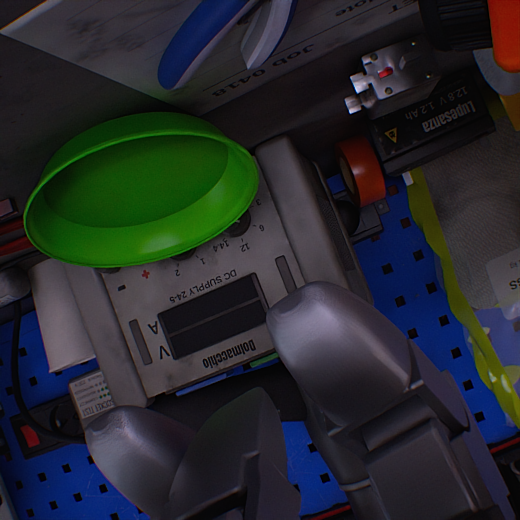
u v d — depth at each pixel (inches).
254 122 20.59
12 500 37.47
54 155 15.87
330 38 16.16
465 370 33.41
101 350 24.15
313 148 27.37
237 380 25.63
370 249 34.30
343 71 19.13
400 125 24.86
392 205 34.14
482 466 6.99
